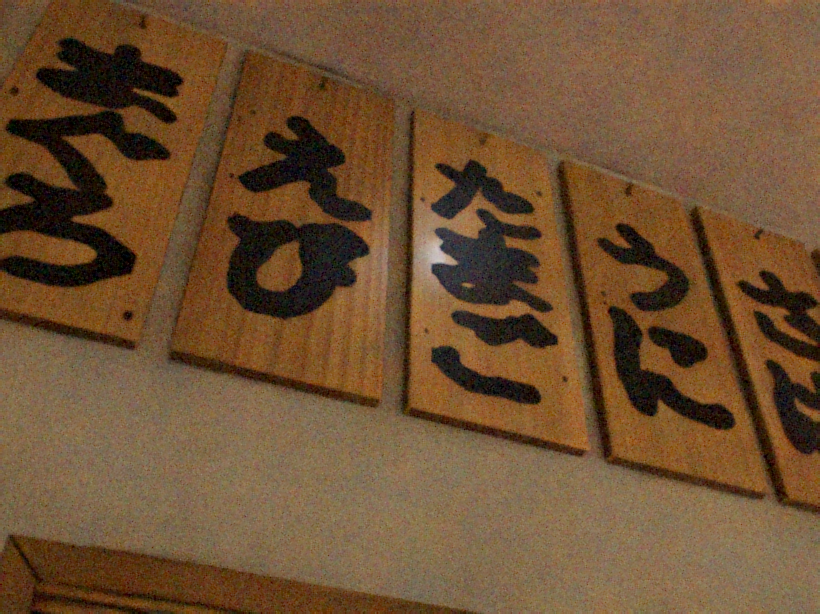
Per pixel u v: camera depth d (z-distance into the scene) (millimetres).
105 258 699
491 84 1038
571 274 962
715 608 740
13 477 577
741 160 1122
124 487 603
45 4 903
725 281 1041
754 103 1053
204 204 808
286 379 699
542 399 792
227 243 762
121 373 659
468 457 739
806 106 1055
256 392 697
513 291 873
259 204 809
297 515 641
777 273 1101
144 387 660
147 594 530
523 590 677
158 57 890
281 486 652
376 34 988
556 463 774
